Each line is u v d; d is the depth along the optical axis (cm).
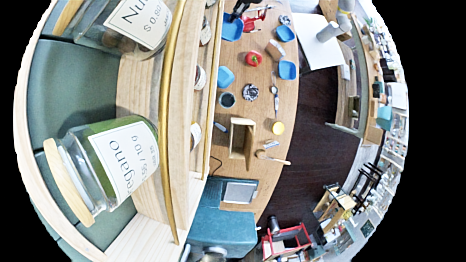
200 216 36.1
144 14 5.4
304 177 146.1
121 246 7.1
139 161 7.9
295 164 145.9
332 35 33.6
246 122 48.0
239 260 218.5
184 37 10.1
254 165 62.5
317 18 43.2
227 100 58.9
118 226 10.1
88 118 8.5
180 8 6.5
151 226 13.8
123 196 5.8
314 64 52.4
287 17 43.2
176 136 11.8
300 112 134.9
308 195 149.0
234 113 60.0
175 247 10.8
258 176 63.2
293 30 46.8
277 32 45.8
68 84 5.2
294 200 154.5
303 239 170.5
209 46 28.5
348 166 125.7
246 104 58.4
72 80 5.6
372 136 37.7
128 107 12.2
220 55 56.4
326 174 138.2
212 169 66.4
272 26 48.9
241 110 59.2
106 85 10.5
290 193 153.6
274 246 142.9
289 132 56.9
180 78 10.8
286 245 181.2
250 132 40.0
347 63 85.9
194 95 31.1
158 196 13.8
